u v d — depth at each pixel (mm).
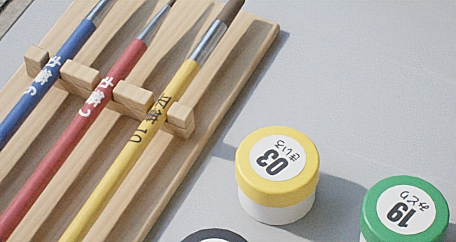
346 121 526
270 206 479
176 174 503
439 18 564
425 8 569
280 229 491
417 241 455
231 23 543
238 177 481
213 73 538
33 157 510
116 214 491
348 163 512
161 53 546
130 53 526
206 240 457
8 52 556
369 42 556
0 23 1519
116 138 515
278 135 488
